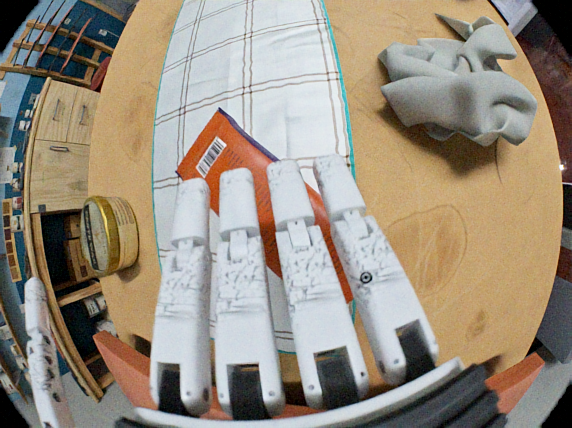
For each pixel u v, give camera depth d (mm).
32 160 475
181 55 185
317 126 157
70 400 418
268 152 151
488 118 78
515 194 113
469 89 71
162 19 193
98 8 597
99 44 903
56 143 638
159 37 195
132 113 213
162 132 198
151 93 202
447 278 142
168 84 192
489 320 128
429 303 148
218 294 53
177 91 189
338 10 137
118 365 165
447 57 114
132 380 161
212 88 177
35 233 539
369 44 137
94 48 909
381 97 143
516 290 115
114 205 197
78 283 1068
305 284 52
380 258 55
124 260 205
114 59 231
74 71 812
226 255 62
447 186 136
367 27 133
